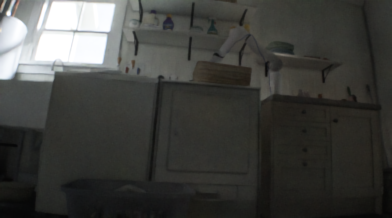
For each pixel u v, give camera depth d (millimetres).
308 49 2443
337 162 1622
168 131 1382
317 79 2386
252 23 2417
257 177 1395
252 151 1422
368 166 1657
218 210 1330
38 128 1418
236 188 1351
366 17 2630
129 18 2258
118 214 985
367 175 1642
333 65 2261
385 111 2313
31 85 1442
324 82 2383
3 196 1323
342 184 1603
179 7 2205
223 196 1333
